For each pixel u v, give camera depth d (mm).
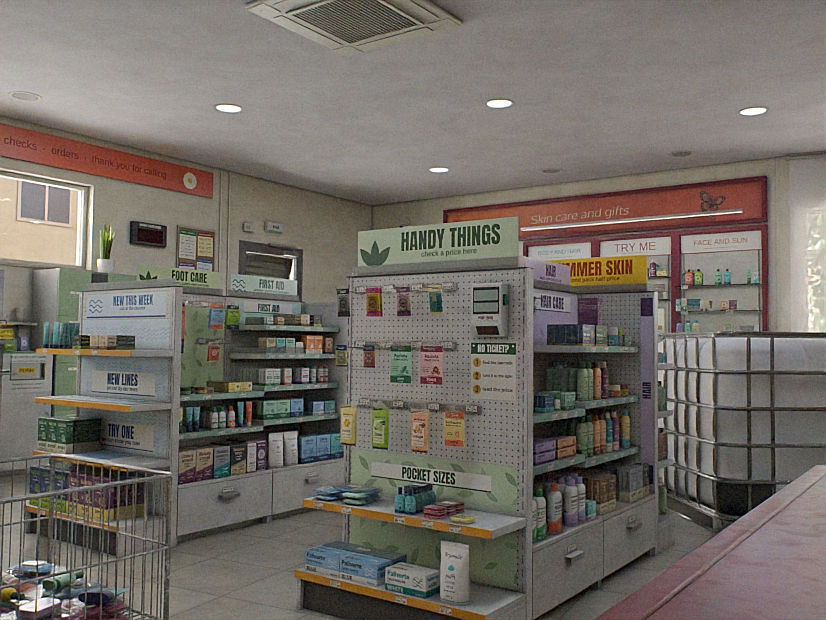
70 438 4361
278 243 9396
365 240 3501
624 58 5243
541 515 3113
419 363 3286
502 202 9678
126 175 7711
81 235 7440
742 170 8062
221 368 5022
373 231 3477
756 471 4565
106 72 5636
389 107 6383
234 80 5774
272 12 4501
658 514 4396
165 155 8107
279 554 4067
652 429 4159
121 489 4111
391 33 4758
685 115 6505
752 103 6167
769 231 7886
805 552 626
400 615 2950
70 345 4543
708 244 8201
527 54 5192
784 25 4679
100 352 4158
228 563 3889
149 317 4356
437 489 3205
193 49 5174
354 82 5786
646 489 4098
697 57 5209
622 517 3753
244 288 5245
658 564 3964
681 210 8384
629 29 4765
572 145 7513
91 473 4242
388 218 10695
